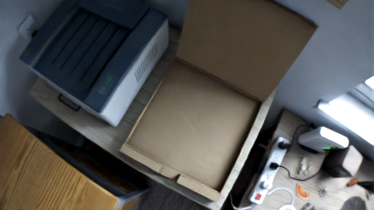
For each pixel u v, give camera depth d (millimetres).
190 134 773
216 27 671
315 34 572
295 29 566
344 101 817
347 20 465
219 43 708
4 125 654
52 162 638
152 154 748
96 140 751
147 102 773
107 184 866
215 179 738
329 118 870
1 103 704
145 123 774
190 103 802
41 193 607
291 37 588
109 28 687
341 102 815
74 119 764
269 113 1168
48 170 630
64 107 773
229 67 758
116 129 766
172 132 771
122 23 662
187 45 765
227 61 744
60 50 652
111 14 670
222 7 615
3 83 677
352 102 819
